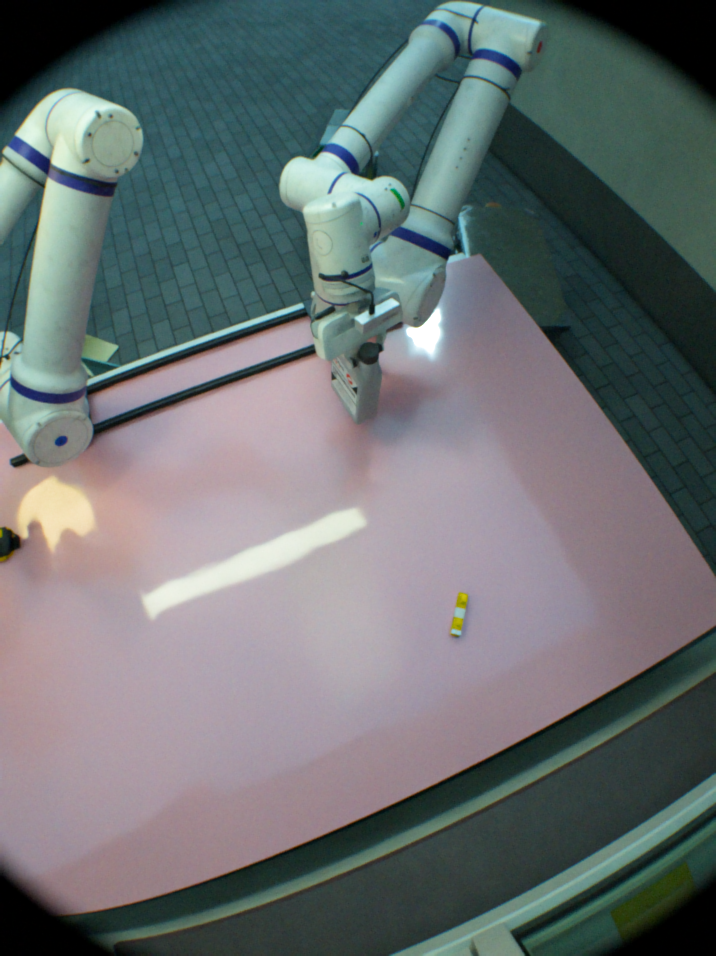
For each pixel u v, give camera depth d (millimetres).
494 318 1382
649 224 2103
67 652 1009
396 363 1319
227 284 2475
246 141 3083
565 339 2280
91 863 830
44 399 895
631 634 1005
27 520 1143
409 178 2843
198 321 2370
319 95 3352
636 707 1050
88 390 1283
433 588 1059
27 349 854
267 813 878
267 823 871
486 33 844
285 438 1226
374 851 905
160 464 1201
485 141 947
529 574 1067
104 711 958
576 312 2354
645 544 1089
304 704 964
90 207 727
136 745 931
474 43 877
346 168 848
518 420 1235
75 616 1043
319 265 799
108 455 1216
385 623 1029
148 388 1301
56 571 1088
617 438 1209
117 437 1238
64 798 882
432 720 947
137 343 2322
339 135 842
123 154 694
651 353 2243
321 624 1031
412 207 1029
